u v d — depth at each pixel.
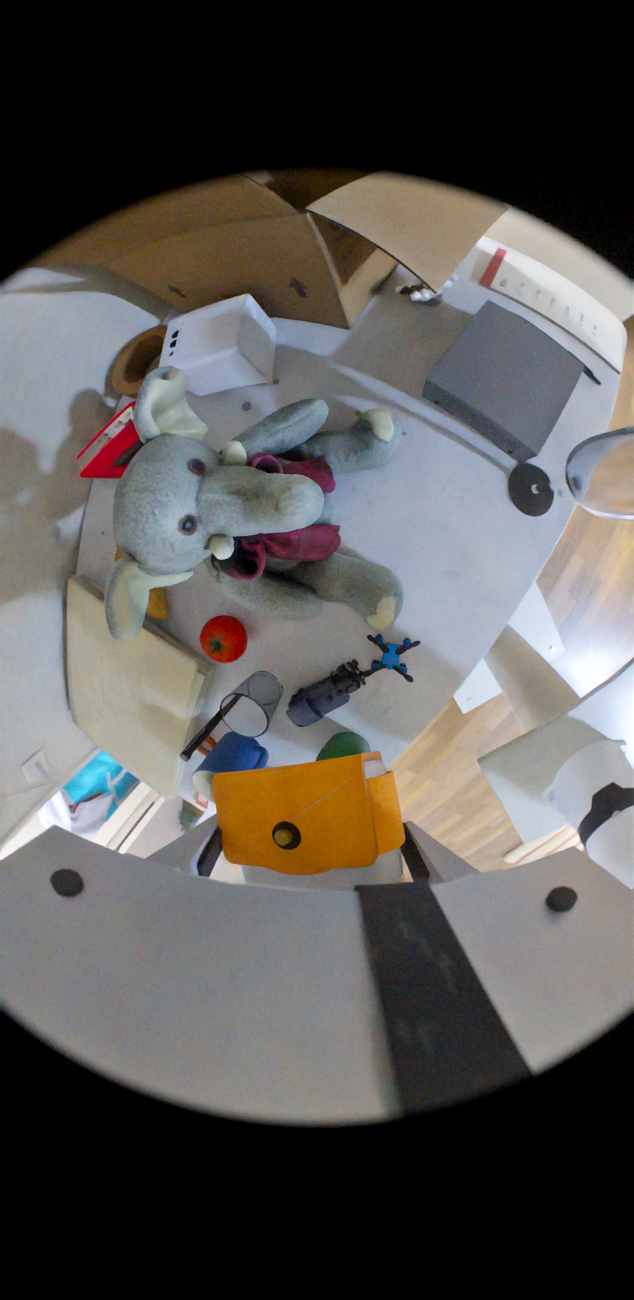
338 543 0.247
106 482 0.329
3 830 0.340
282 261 0.090
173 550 0.156
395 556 0.296
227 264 0.093
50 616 0.402
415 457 0.251
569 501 0.221
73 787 1.206
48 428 0.208
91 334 0.146
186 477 0.139
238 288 0.138
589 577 0.811
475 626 0.303
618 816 0.217
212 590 0.358
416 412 0.230
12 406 0.130
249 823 0.085
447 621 0.309
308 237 0.056
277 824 0.081
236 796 0.090
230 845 0.085
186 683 0.379
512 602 0.282
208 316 0.147
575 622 0.890
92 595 0.366
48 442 0.223
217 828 0.088
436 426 0.232
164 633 0.392
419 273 0.079
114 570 0.145
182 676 0.377
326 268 0.096
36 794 0.478
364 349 0.208
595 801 0.268
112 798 1.499
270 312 0.188
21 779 0.414
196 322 0.151
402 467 0.258
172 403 0.150
